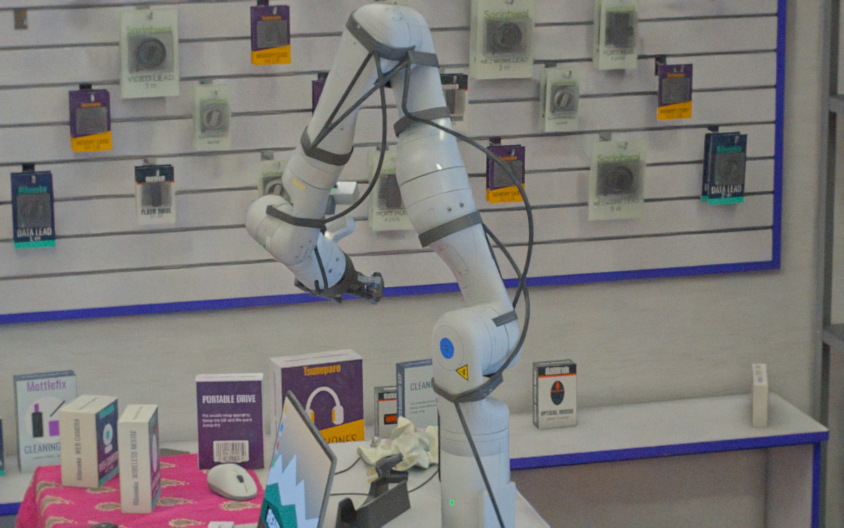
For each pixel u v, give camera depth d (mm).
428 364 4583
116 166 4572
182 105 4576
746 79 4844
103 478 3514
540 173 4783
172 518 3360
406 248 4751
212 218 4641
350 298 4744
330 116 3058
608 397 4953
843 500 5141
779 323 5009
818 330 4948
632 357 4946
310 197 3127
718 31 4806
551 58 4734
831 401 5080
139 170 4488
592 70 4761
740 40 4822
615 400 4958
